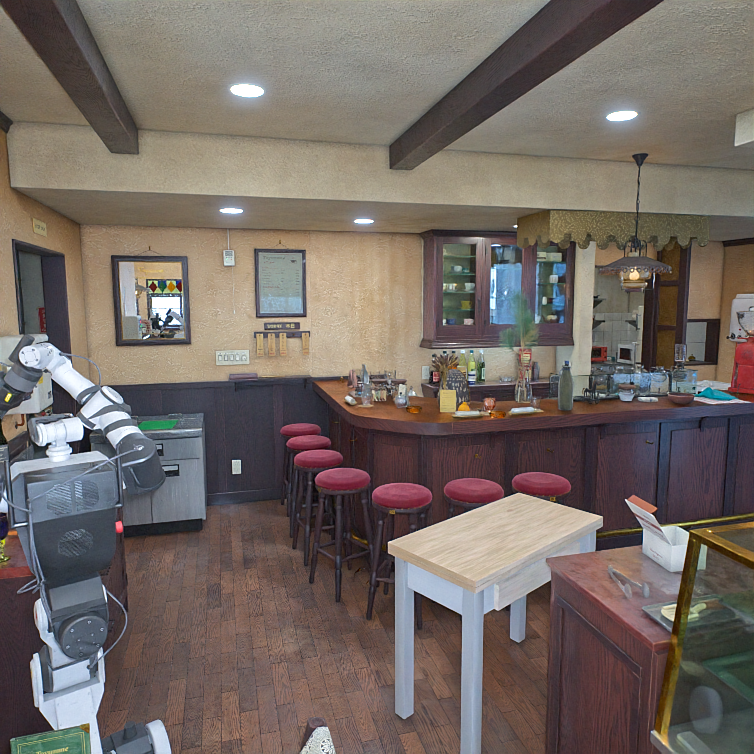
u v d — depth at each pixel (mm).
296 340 4981
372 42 2056
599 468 3878
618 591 1739
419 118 2925
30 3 1516
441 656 2845
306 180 3350
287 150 3303
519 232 4205
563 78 2401
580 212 3868
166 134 3129
